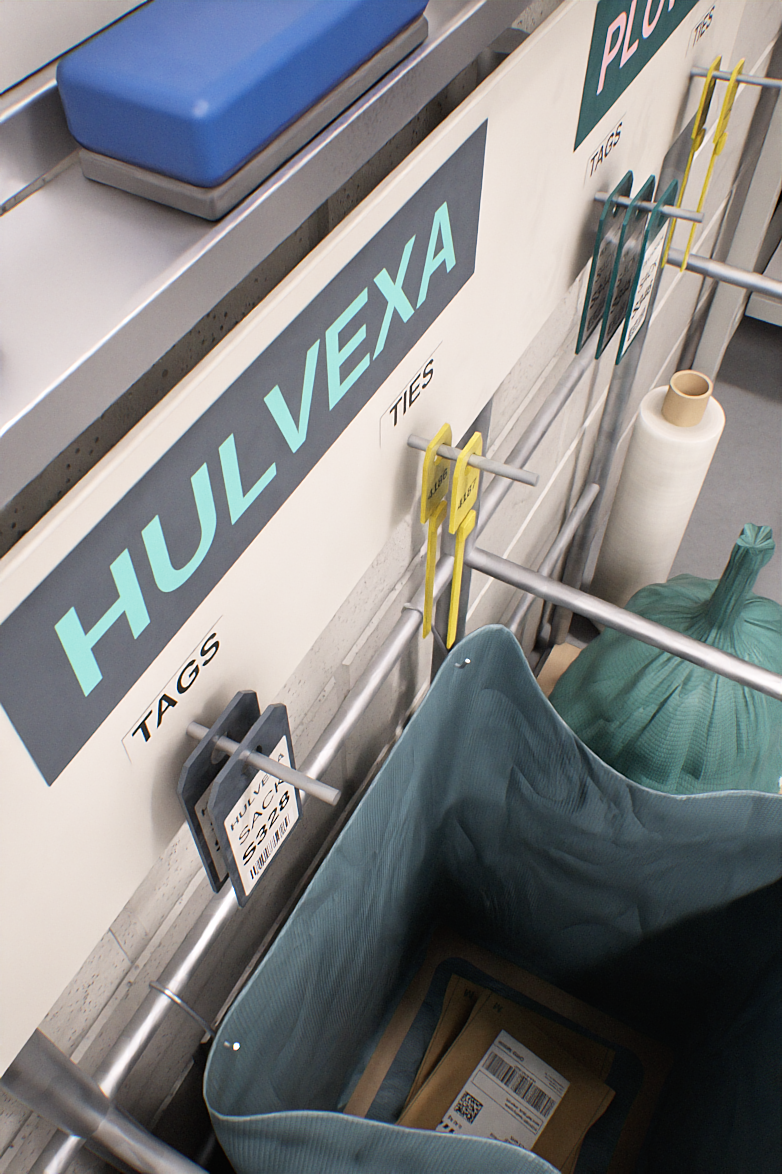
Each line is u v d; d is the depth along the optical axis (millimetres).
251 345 316
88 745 324
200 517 330
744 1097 774
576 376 842
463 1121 1029
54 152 251
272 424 349
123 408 353
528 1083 1051
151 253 234
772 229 1843
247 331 312
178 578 333
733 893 836
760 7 1110
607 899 986
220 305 382
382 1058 1133
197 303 227
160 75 224
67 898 354
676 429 1175
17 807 301
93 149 242
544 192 520
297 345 343
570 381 837
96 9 252
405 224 382
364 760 862
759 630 980
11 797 296
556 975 1180
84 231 239
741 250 1494
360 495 456
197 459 313
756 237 1468
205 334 381
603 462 1171
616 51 533
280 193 240
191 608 350
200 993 708
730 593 908
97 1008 550
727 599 914
